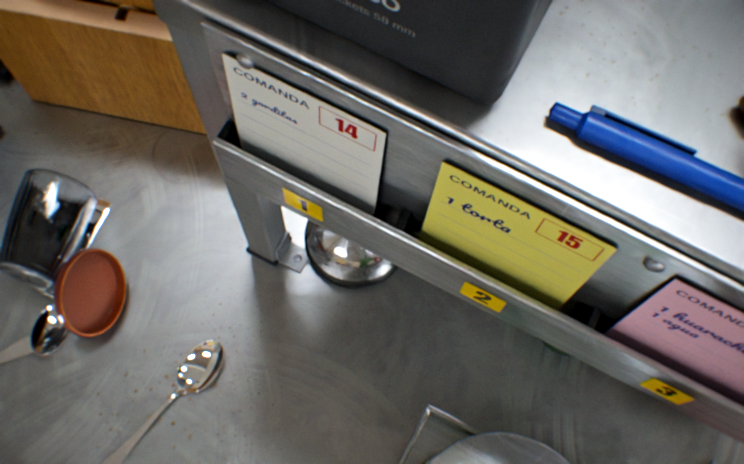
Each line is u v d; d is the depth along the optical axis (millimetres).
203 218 700
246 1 330
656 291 341
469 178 330
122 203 701
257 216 579
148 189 706
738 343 338
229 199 706
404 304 684
